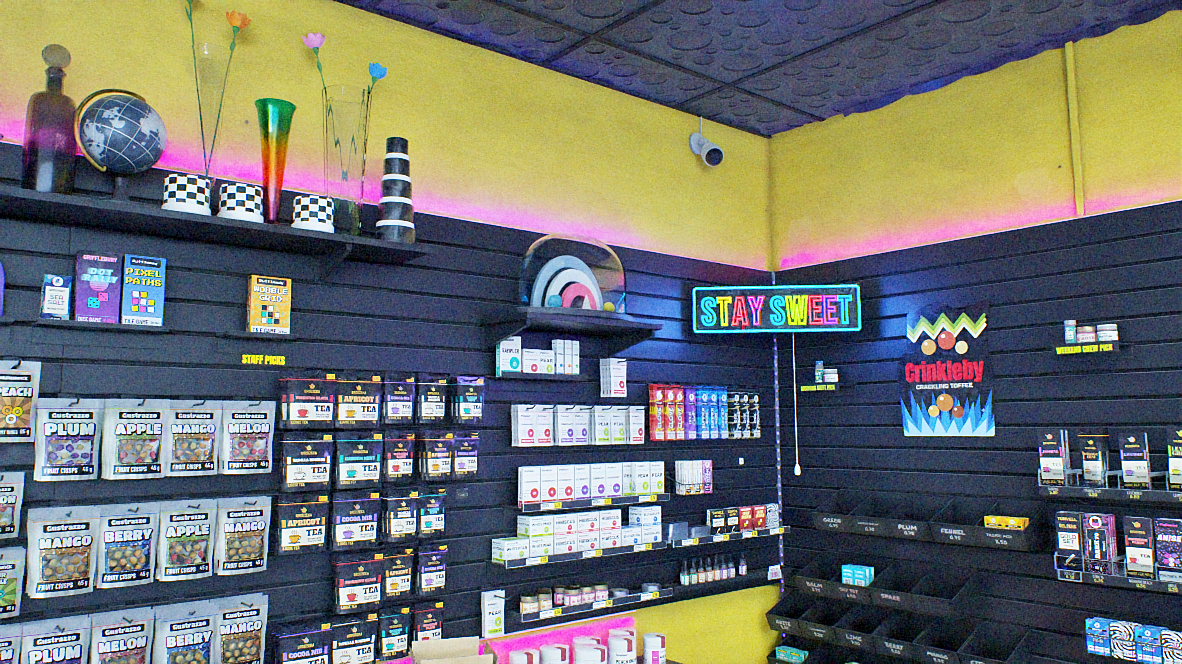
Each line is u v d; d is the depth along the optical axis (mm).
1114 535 2364
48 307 1846
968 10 2503
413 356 2438
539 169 2808
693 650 3052
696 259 3212
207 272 2121
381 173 2448
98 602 1898
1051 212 2691
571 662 2713
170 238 2061
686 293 3162
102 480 1924
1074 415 2582
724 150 3399
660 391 2979
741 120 3395
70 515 1766
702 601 3101
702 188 3298
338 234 2114
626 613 2873
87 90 1993
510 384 2632
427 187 2538
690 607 3061
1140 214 2481
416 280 2465
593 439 2774
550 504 2570
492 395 2593
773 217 3534
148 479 1983
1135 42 2540
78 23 1993
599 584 2682
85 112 1853
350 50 2421
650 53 2774
